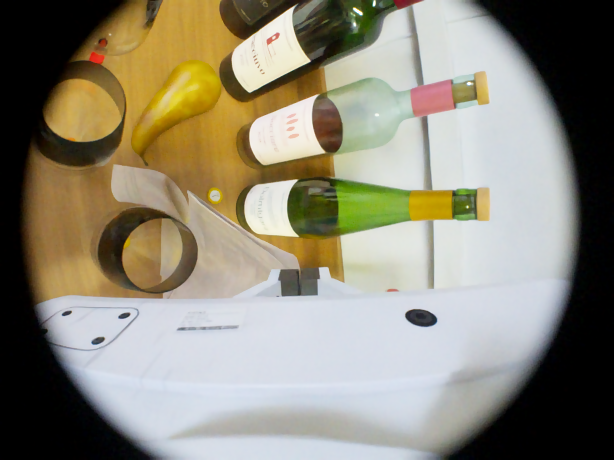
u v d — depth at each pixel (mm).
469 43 285
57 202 203
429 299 71
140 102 260
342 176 454
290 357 52
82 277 220
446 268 344
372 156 410
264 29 271
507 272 309
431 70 308
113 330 61
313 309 70
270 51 270
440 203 206
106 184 238
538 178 268
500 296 67
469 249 338
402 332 57
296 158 316
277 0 284
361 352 52
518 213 290
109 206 240
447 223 333
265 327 63
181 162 300
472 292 72
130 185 211
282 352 53
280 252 137
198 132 316
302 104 281
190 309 72
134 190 206
